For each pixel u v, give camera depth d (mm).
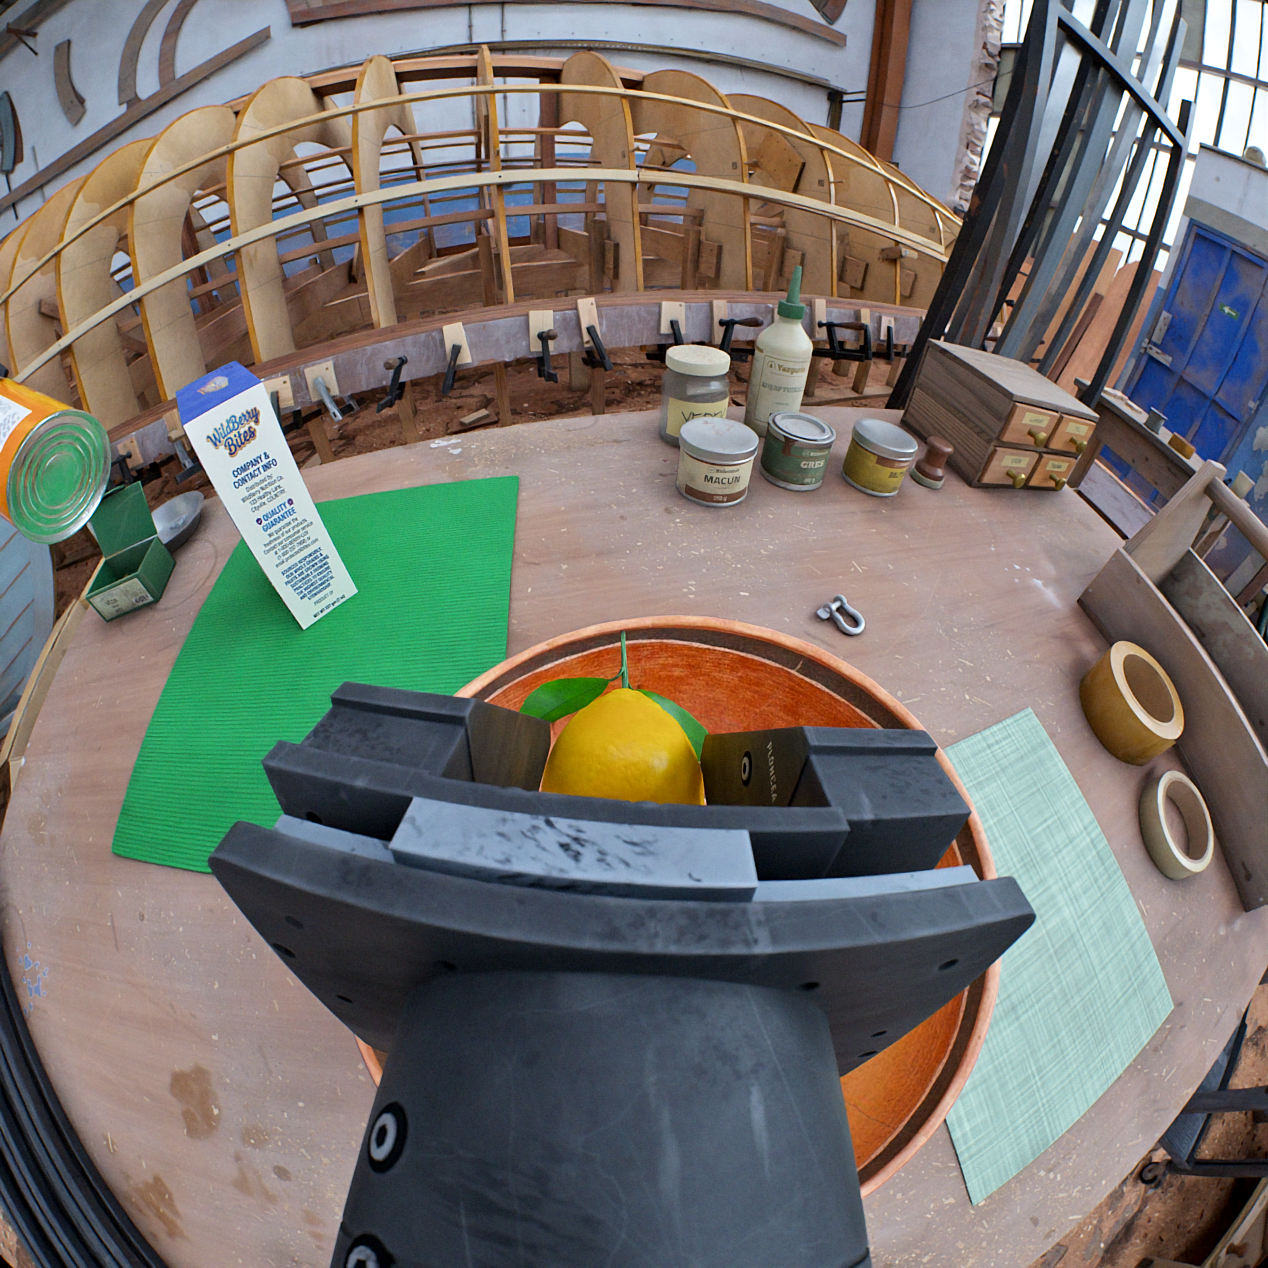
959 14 1322
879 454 458
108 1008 133
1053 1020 163
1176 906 187
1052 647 359
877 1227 103
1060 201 638
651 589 389
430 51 1910
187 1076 127
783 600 385
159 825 227
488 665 333
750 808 55
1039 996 176
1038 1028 163
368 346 1117
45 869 175
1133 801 252
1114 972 171
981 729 306
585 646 231
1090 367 2330
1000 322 2060
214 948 187
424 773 55
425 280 1726
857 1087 131
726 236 1401
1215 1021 110
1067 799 261
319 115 682
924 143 2707
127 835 215
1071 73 303
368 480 499
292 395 1100
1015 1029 167
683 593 387
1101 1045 141
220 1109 121
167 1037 138
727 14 2041
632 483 488
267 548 287
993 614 384
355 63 1765
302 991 184
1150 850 220
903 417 638
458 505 456
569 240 1914
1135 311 791
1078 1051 144
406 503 461
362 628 352
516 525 440
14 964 111
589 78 1081
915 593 397
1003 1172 106
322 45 1537
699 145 1298
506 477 489
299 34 1346
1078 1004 165
